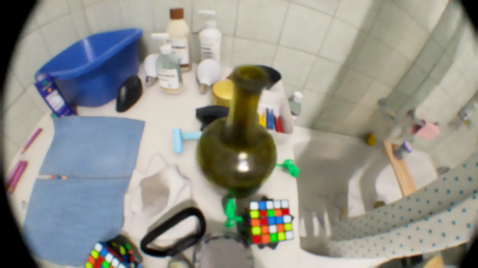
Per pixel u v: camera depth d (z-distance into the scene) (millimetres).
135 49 386
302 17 393
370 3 303
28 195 127
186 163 291
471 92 360
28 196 126
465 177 123
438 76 400
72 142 245
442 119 587
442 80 405
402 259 738
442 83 416
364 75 514
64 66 295
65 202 166
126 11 360
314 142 747
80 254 124
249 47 494
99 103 325
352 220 471
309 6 362
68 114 258
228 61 541
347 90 584
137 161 270
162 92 410
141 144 296
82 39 336
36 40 162
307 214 871
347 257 385
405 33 333
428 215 189
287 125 365
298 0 353
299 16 392
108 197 205
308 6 362
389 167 962
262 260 202
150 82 410
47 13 158
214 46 415
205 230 203
